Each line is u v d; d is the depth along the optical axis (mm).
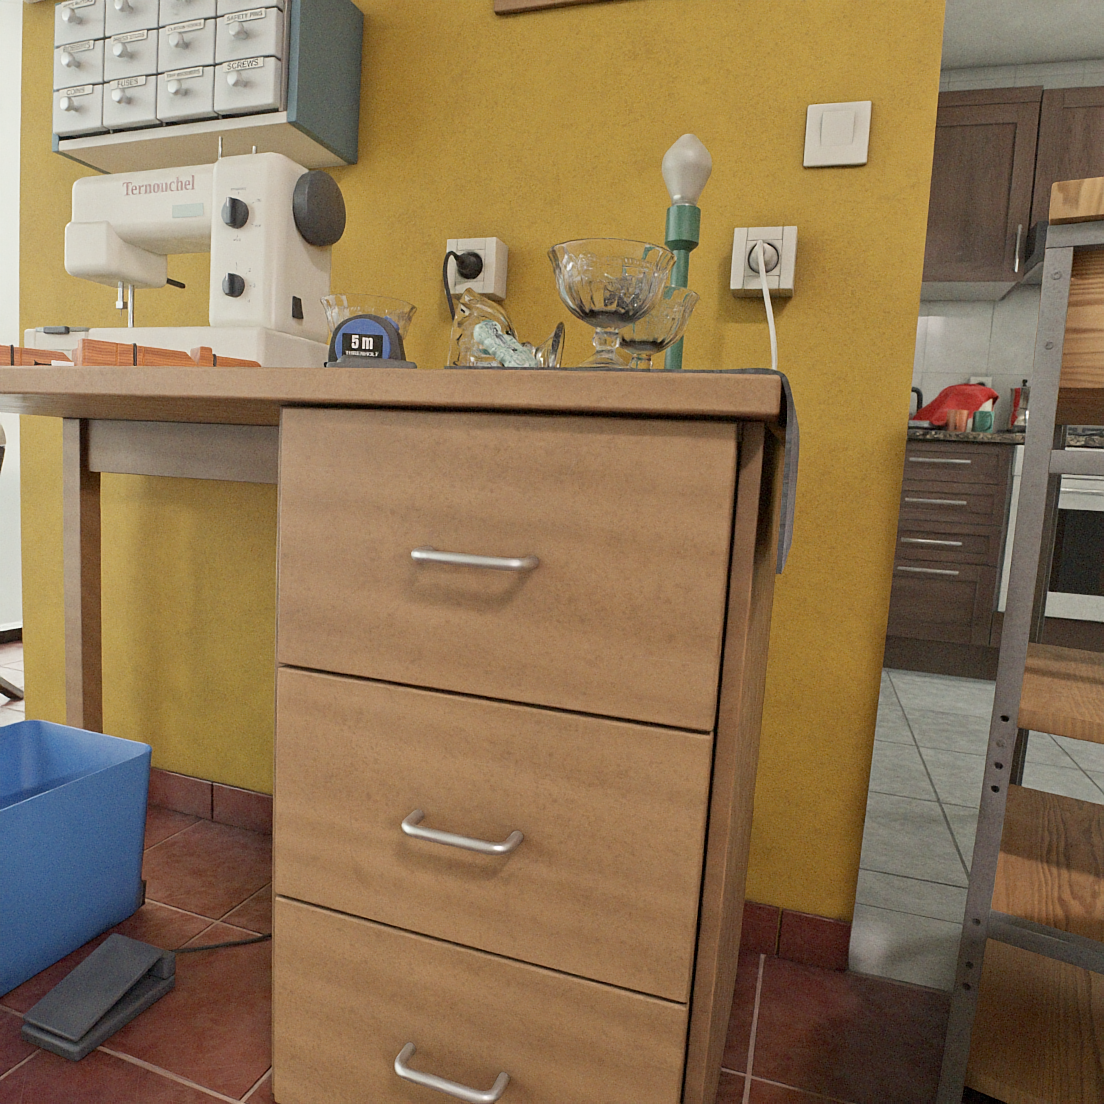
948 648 2871
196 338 917
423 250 1211
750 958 1114
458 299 1187
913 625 2844
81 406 920
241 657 1391
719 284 1074
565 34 1111
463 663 629
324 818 687
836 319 1029
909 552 2828
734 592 574
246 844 1357
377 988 685
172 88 1096
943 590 2809
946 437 2720
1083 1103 780
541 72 1127
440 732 642
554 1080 636
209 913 1143
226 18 1081
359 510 648
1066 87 3020
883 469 1027
